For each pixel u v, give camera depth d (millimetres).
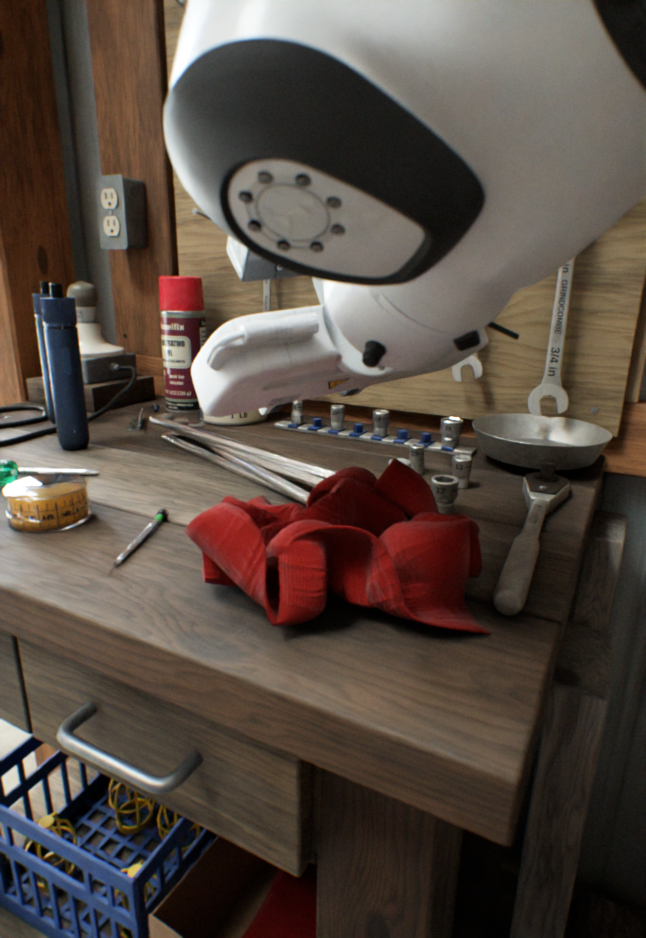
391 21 172
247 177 193
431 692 301
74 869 885
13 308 958
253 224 211
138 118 911
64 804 1004
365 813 401
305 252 221
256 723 313
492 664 324
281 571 341
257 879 881
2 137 900
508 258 230
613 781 880
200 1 188
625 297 659
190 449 690
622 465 721
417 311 274
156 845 935
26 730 547
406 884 401
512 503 559
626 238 644
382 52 173
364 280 233
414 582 365
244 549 351
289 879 859
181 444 706
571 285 660
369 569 353
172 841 735
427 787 271
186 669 328
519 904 463
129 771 419
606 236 652
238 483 598
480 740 270
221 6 177
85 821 967
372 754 281
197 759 432
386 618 366
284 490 548
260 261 358
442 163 190
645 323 671
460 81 177
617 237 648
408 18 172
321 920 452
